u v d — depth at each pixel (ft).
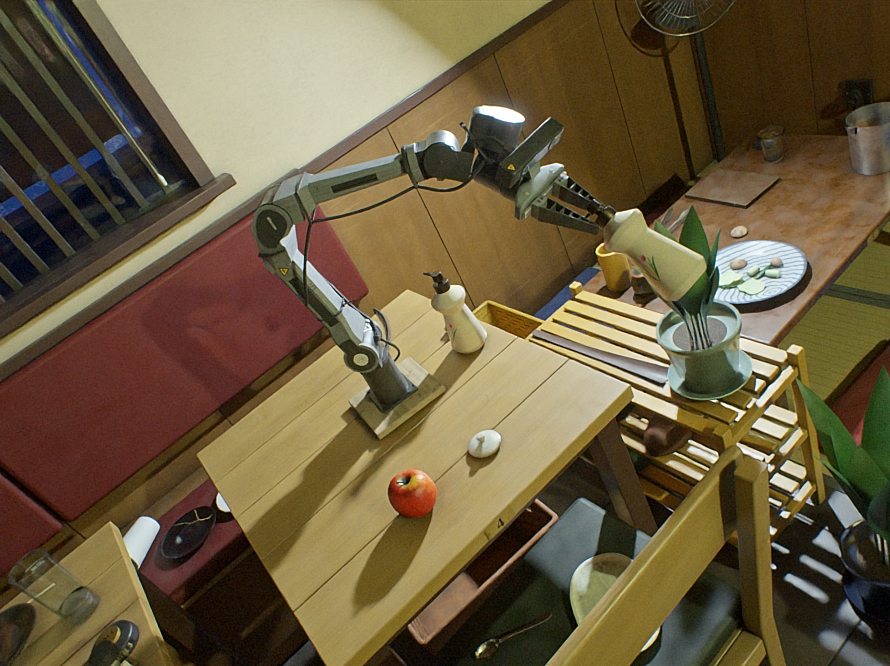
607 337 5.079
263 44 5.594
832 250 5.367
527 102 7.303
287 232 3.323
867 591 4.120
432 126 6.717
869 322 6.054
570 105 7.659
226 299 5.839
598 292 6.227
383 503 3.491
